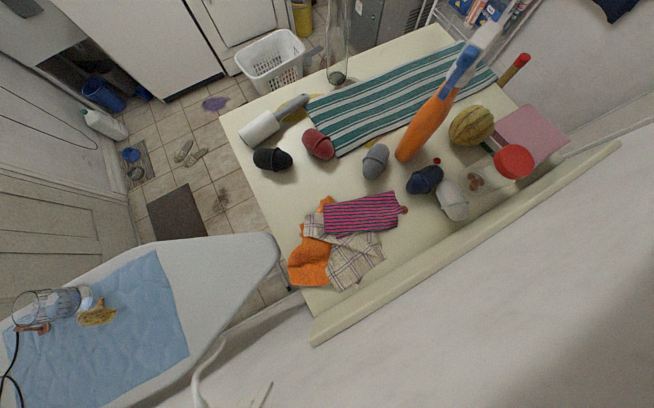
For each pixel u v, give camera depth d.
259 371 0.292
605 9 0.761
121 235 1.218
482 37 0.190
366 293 0.331
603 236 0.153
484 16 1.067
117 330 0.392
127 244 1.228
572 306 0.113
